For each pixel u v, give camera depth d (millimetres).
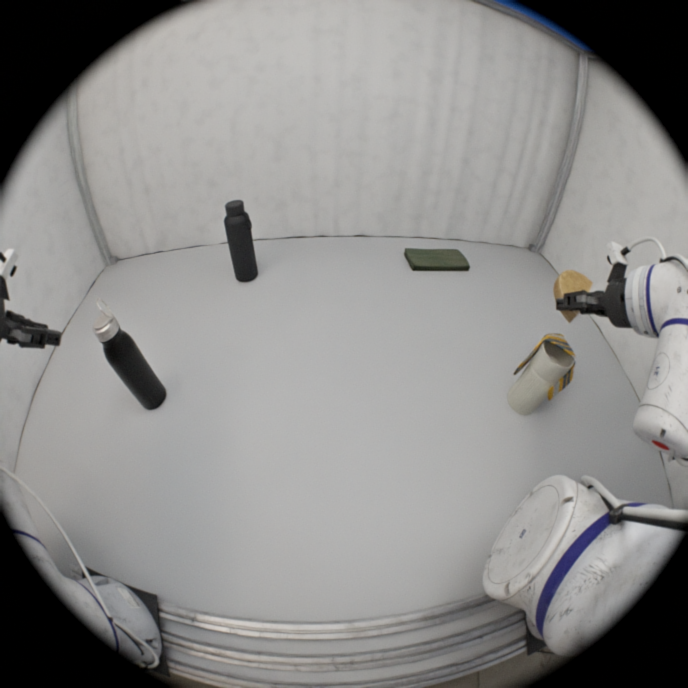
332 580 399
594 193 740
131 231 929
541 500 262
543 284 978
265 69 594
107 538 373
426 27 495
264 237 1061
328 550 435
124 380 495
